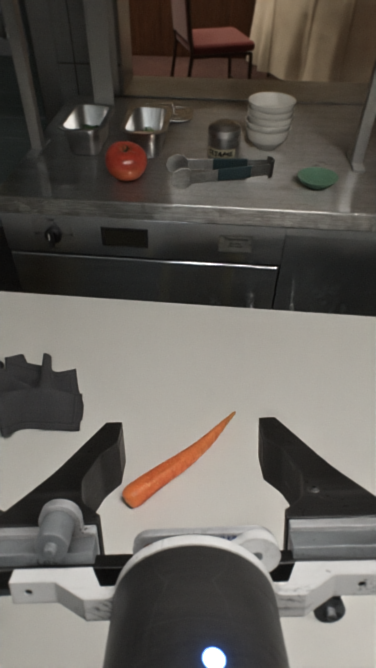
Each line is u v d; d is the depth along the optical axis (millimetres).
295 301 1132
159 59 4467
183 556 154
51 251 1080
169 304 933
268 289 1090
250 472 672
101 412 746
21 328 883
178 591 142
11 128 1588
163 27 4401
